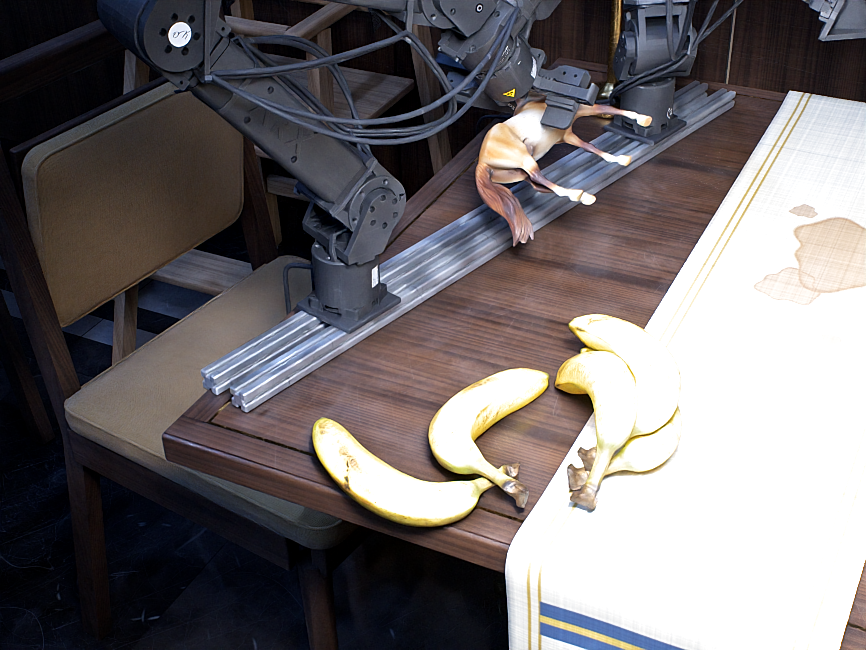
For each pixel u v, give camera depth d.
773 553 0.933
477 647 1.842
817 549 0.935
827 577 0.911
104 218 1.552
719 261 1.274
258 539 1.459
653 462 0.985
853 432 1.046
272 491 1.043
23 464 2.213
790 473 1.006
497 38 1.086
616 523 0.964
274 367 1.114
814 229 1.323
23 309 1.538
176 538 2.048
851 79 2.060
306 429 1.071
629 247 1.304
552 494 0.992
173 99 1.578
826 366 1.123
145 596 1.944
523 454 1.036
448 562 1.987
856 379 1.106
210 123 1.649
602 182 1.406
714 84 1.638
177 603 1.930
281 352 1.156
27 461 2.219
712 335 1.168
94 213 1.534
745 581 0.909
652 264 1.275
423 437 1.058
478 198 1.400
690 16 1.347
